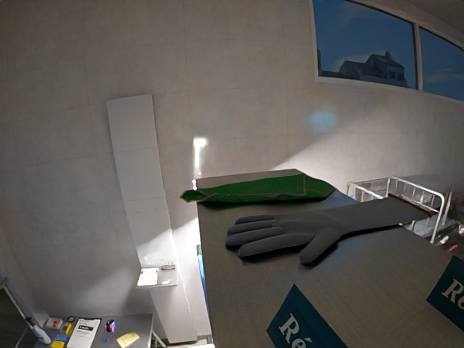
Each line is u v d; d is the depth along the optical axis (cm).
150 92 114.4
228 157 134.3
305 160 144.6
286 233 31.9
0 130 98.2
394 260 24.0
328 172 150.9
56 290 138.6
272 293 22.1
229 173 137.4
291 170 70.1
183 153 128.4
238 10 108.2
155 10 100.0
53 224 124.1
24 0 76.1
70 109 107.0
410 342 13.0
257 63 120.2
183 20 105.0
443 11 112.7
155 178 124.0
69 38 94.0
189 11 103.8
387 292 19.3
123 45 103.0
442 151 172.9
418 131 158.3
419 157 166.9
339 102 136.7
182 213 139.4
